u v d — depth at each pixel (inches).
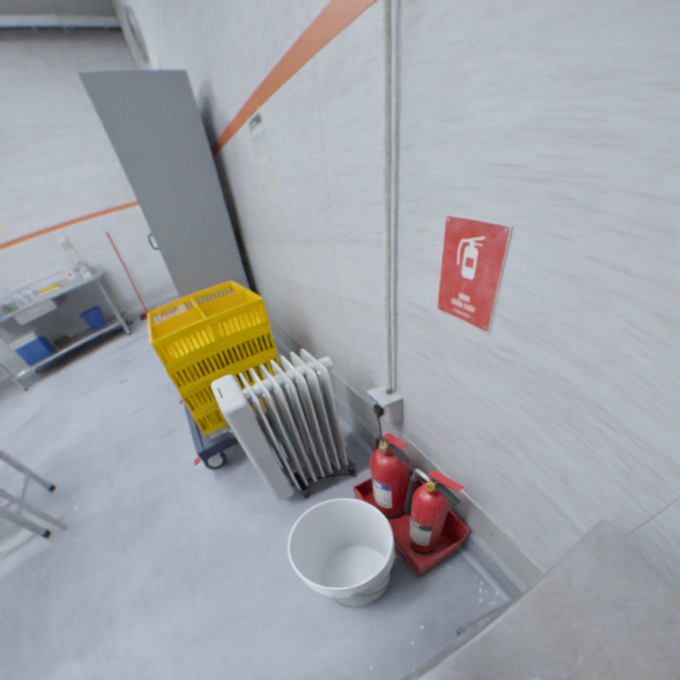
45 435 62.35
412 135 12.03
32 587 36.83
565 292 13.67
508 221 12.92
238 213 44.05
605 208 8.80
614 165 7.14
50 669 29.64
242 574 43.32
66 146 44.12
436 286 21.18
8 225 49.19
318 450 47.52
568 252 11.82
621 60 4.22
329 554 45.15
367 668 36.95
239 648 37.01
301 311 47.82
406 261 21.61
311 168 20.72
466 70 7.29
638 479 16.80
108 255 82.07
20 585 36.57
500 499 32.08
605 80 4.96
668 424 13.24
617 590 10.22
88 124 43.10
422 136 11.71
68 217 60.84
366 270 26.55
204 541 45.99
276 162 23.82
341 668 36.75
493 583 44.05
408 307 25.60
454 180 13.00
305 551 37.07
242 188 35.42
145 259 94.75
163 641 35.98
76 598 37.32
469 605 42.31
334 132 15.46
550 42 4.85
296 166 21.99
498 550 37.98
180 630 37.33
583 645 9.10
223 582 42.33
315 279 36.36
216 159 35.83
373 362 37.82
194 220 39.30
